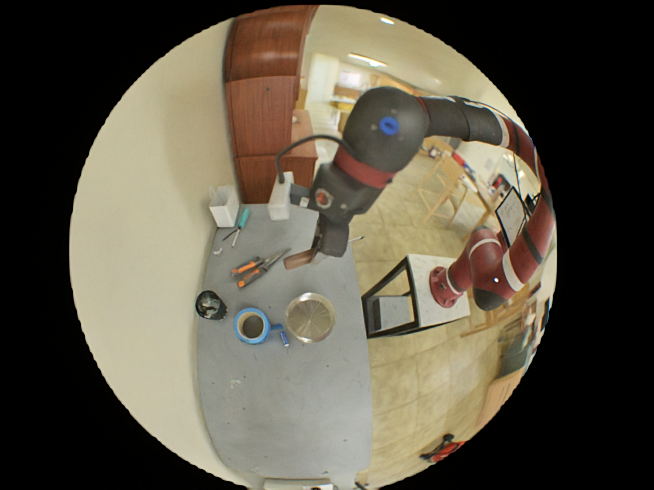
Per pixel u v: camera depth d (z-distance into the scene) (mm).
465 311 564
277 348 450
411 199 2141
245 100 525
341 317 522
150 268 277
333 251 258
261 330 473
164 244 340
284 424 314
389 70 3612
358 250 1568
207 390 331
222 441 214
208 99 378
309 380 407
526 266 116
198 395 334
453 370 959
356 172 180
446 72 852
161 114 187
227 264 572
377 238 1672
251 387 372
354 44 1506
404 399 866
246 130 667
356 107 139
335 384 405
